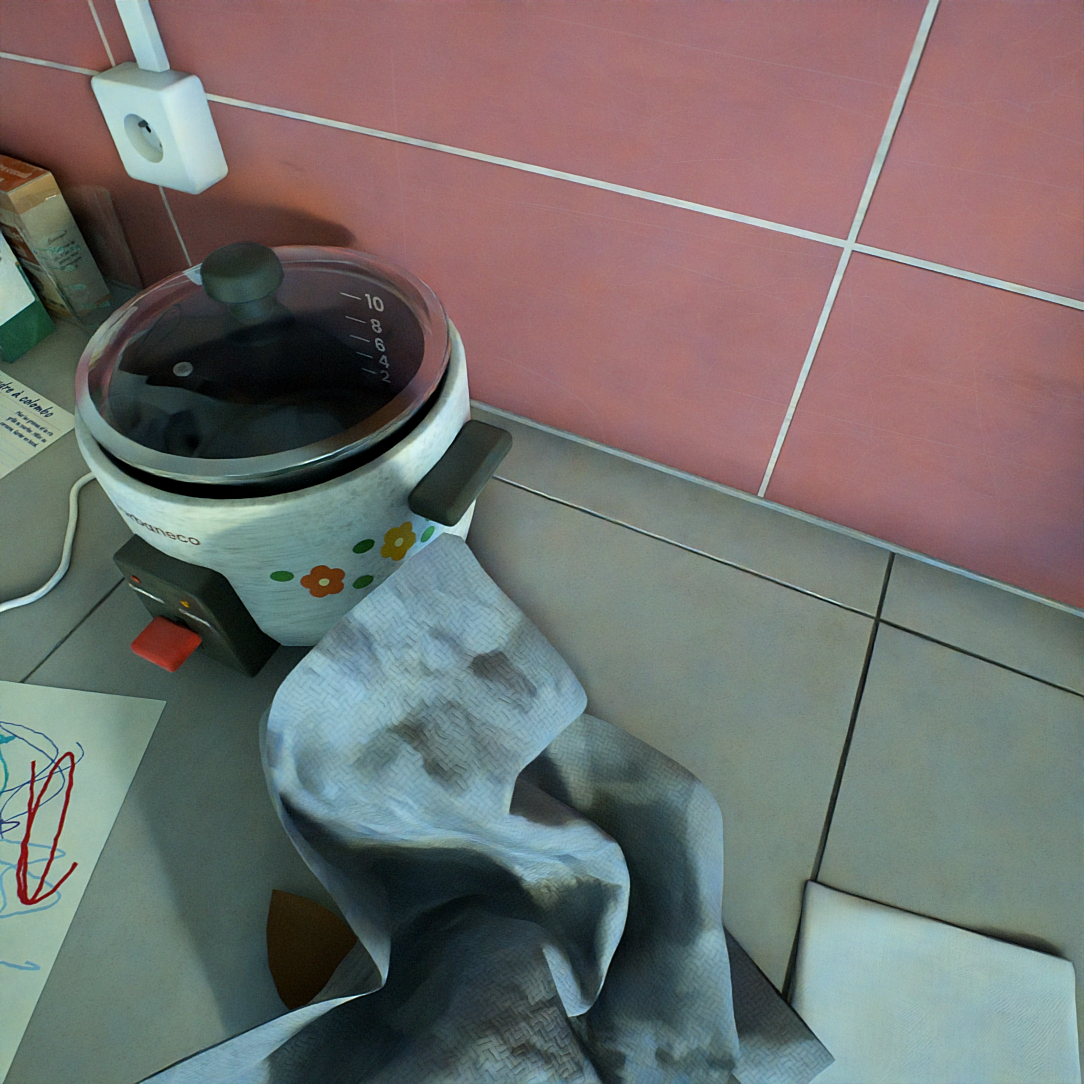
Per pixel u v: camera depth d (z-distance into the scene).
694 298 0.515
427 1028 0.305
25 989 0.400
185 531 0.409
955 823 0.461
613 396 0.615
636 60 0.419
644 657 0.534
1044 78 0.342
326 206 0.603
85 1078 0.376
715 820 0.387
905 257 0.433
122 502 0.415
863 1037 0.389
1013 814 0.464
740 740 0.495
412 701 0.321
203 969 0.409
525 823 0.325
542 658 0.347
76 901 0.429
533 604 0.561
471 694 0.326
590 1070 0.312
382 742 0.313
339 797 0.316
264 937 0.419
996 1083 0.375
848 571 0.582
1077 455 0.470
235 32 0.521
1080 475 0.479
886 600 0.565
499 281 0.581
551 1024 0.314
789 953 0.416
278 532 0.408
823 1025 0.392
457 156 0.517
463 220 0.554
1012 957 0.411
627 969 0.383
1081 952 0.414
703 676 0.524
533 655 0.345
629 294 0.536
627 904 0.377
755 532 0.605
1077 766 0.483
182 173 0.592
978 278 0.423
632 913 0.404
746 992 0.394
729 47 0.394
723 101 0.415
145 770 0.479
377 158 0.547
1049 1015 0.394
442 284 0.609
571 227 0.518
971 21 0.340
